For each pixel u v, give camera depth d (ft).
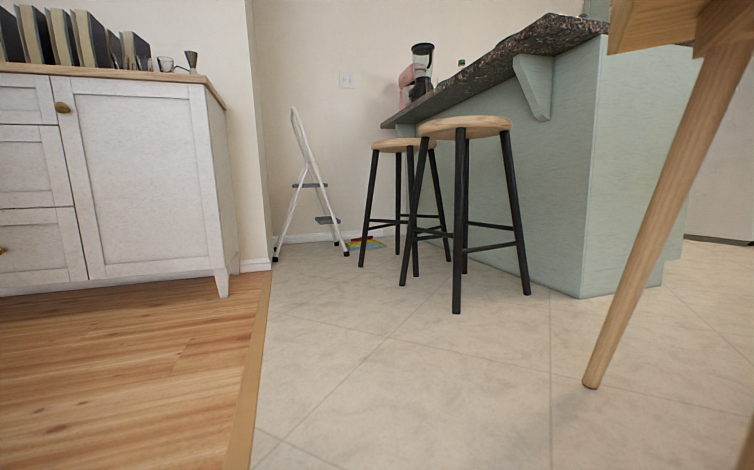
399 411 1.954
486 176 5.172
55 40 3.223
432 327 3.088
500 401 2.017
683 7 1.374
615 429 1.765
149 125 3.515
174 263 3.777
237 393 2.174
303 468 1.577
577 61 3.471
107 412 2.023
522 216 4.458
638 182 3.675
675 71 3.578
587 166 3.454
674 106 3.658
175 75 3.461
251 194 5.172
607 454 1.606
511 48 3.490
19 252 3.348
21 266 3.371
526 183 4.336
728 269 4.712
